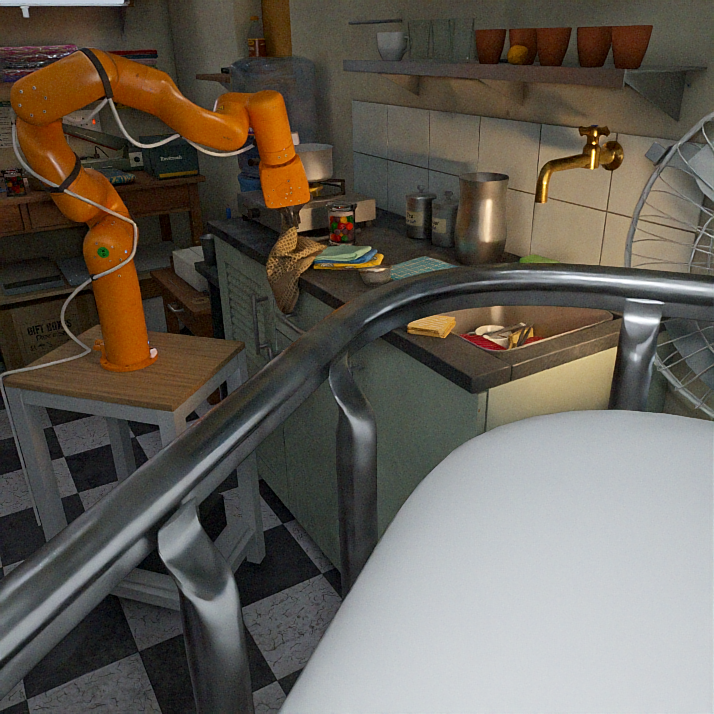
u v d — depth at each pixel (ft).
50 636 0.675
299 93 7.770
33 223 9.076
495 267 1.480
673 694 0.651
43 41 10.170
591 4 4.232
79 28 10.347
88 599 0.719
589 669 0.682
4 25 9.856
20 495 7.297
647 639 0.711
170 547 0.819
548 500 0.950
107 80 4.042
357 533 1.317
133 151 10.305
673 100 3.833
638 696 0.651
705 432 1.099
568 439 1.097
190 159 9.787
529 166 4.970
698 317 1.419
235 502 7.115
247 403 0.958
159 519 0.812
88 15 10.346
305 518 6.231
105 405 4.643
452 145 5.655
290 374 1.053
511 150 5.088
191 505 0.846
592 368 3.931
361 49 6.499
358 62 5.406
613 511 0.906
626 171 4.275
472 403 3.582
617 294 1.460
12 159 10.514
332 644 0.890
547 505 0.939
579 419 1.181
